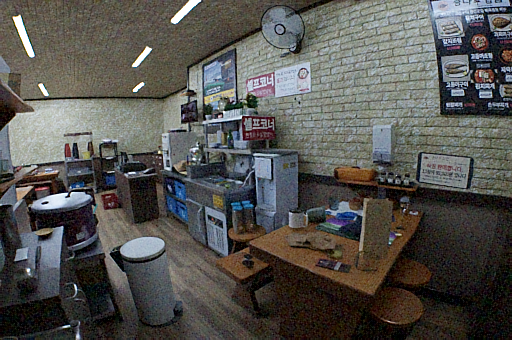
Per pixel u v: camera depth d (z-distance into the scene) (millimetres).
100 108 5432
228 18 2160
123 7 1662
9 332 353
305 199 2256
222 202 2137
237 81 2835
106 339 1108
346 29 1696
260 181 2238
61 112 4730
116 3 1571
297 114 2217
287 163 2119
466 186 1187
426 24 1223
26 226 1200
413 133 1443
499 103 960
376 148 1566
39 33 1640
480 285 1020
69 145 4955
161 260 1346
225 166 3011
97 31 1993
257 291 1755
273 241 1185
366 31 1573
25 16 1265
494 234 1014
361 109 1726
